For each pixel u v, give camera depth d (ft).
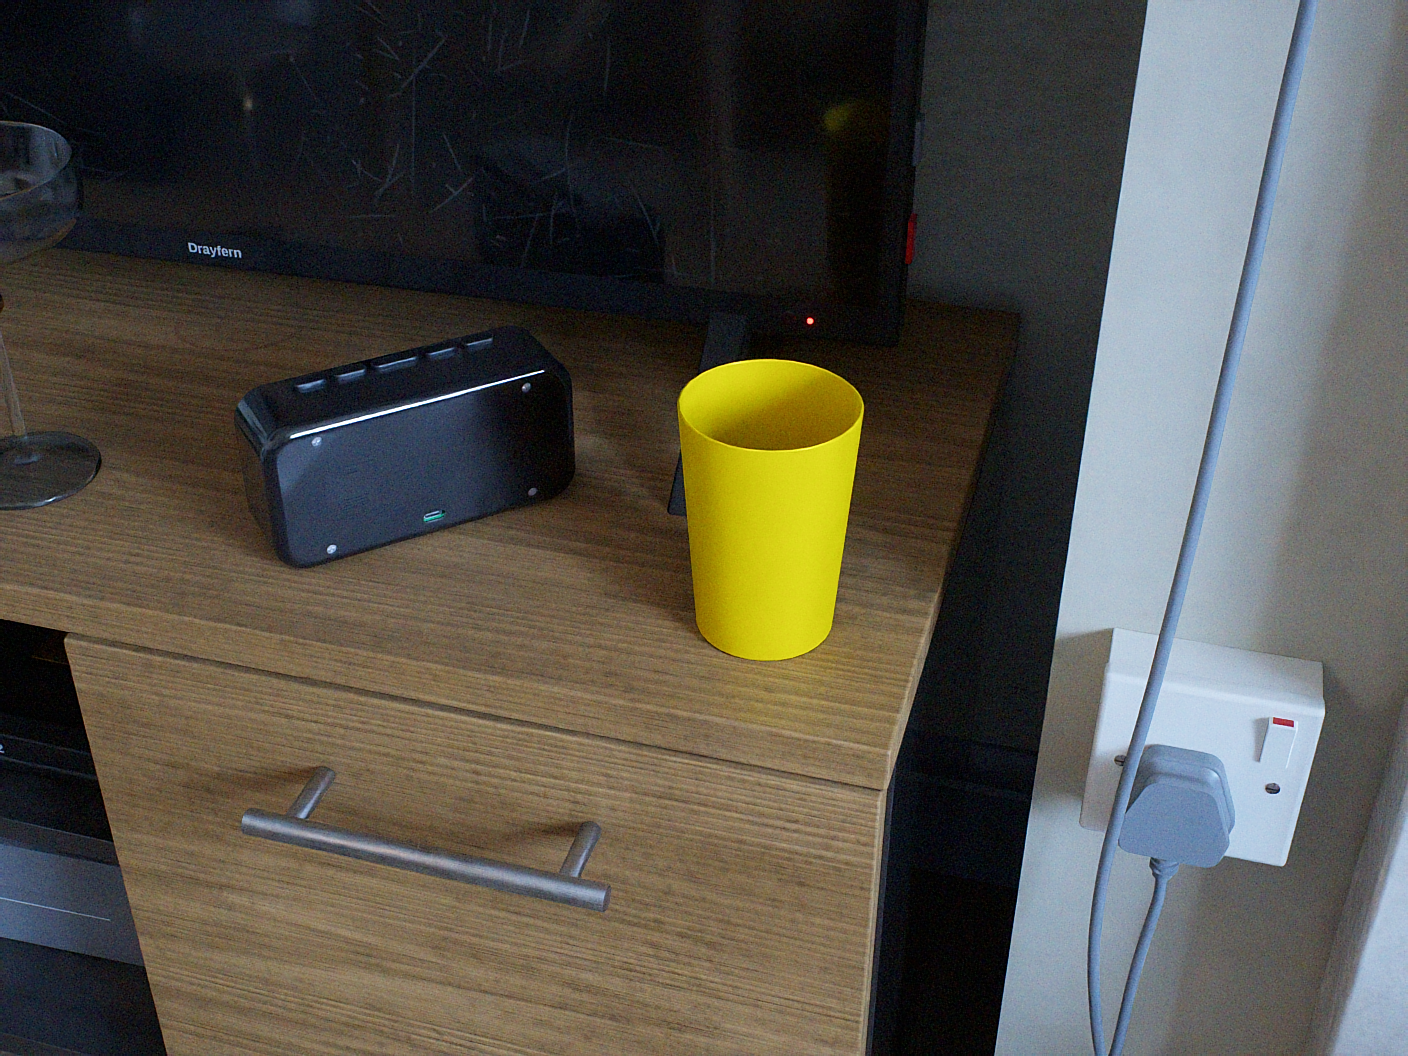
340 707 2.561
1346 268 2.060
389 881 2.742
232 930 2.923
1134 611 2.398
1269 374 2.158
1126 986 2.555
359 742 2.590
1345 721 2.399
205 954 2.981
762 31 2.612
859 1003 2.592
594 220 2.853
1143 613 2.396
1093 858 2.657
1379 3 1.894
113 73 2.924
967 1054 3.859
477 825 2.616
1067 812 2.622
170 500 2.811
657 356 3.210
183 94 2.913
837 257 2.782
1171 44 1.978
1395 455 2.169
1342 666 2.353
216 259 3.080
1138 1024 2.818
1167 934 2.697
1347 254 2.051
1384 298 2.067
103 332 3.283
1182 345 2.170
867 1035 2.723
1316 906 2.586
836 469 2.303
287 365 3.179
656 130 2.740
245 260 3.066
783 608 2.409
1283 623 2.343
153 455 2.923
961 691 3.407
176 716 2.673
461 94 2.789
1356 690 2.367
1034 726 4.054
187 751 2.710
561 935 2.697
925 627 2.540
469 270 2.965
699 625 2.512
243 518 2.769
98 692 2.693
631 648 2.496
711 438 2.469
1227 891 2.618
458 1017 2.879
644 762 2.449
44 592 2.609
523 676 2.444
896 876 2.686
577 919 2.667
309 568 2.657
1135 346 2.188
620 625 2.541
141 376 3.145
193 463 2.903
